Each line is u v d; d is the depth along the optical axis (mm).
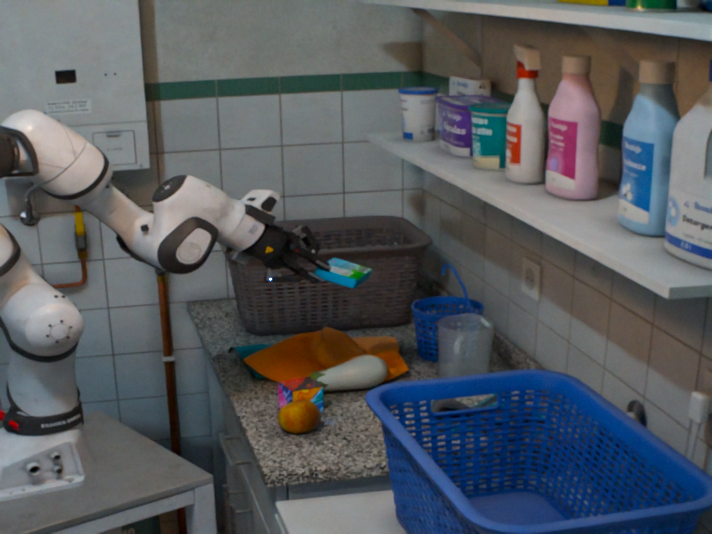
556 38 1959
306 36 2658
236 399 2254
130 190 2765
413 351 2480
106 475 1919
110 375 2971
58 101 2436
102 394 2991
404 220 2759
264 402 2233
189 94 2682
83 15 2362
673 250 1375
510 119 1828
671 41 1571
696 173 1296
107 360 2951
